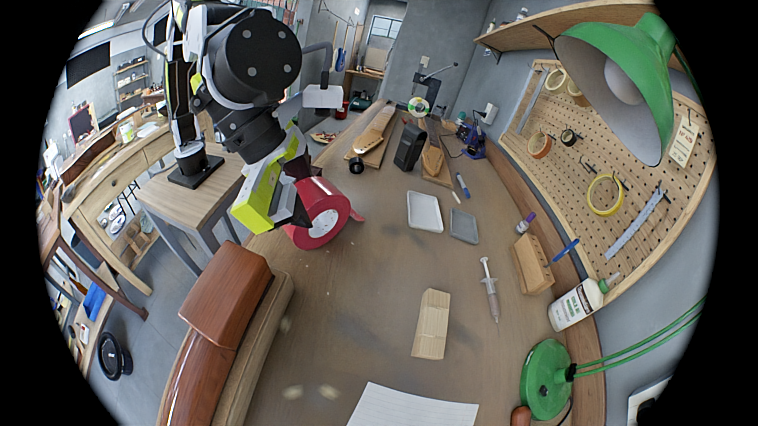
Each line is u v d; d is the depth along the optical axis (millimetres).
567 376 113
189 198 318
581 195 298
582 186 298
